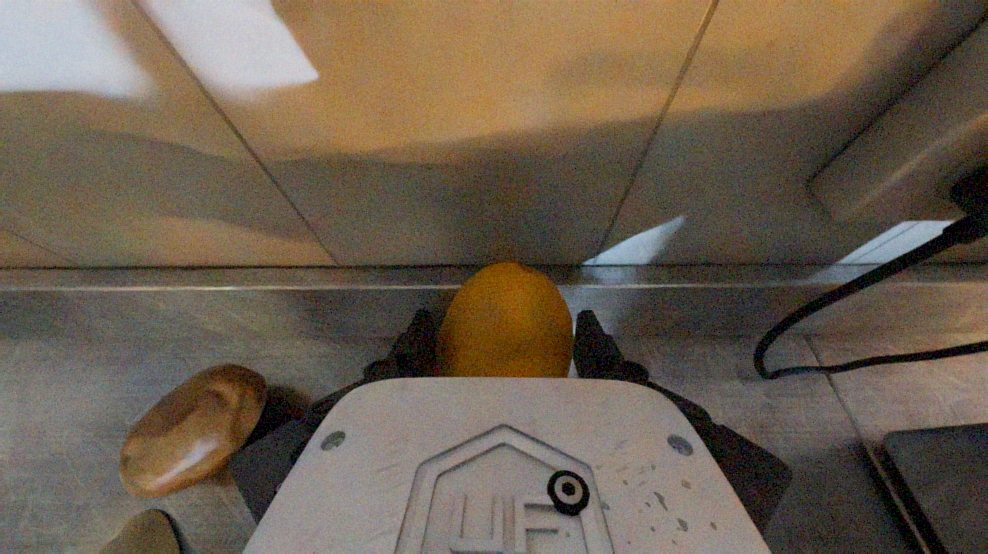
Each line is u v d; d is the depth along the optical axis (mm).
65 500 249
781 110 140
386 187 177
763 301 254
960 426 215
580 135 150
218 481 255
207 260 237
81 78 128
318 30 114
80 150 156
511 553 53
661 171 168
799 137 151
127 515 244
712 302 256
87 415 281
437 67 124
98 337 315
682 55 121
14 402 288
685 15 111
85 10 110
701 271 240
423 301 252
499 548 53
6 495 251
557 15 111
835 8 110
